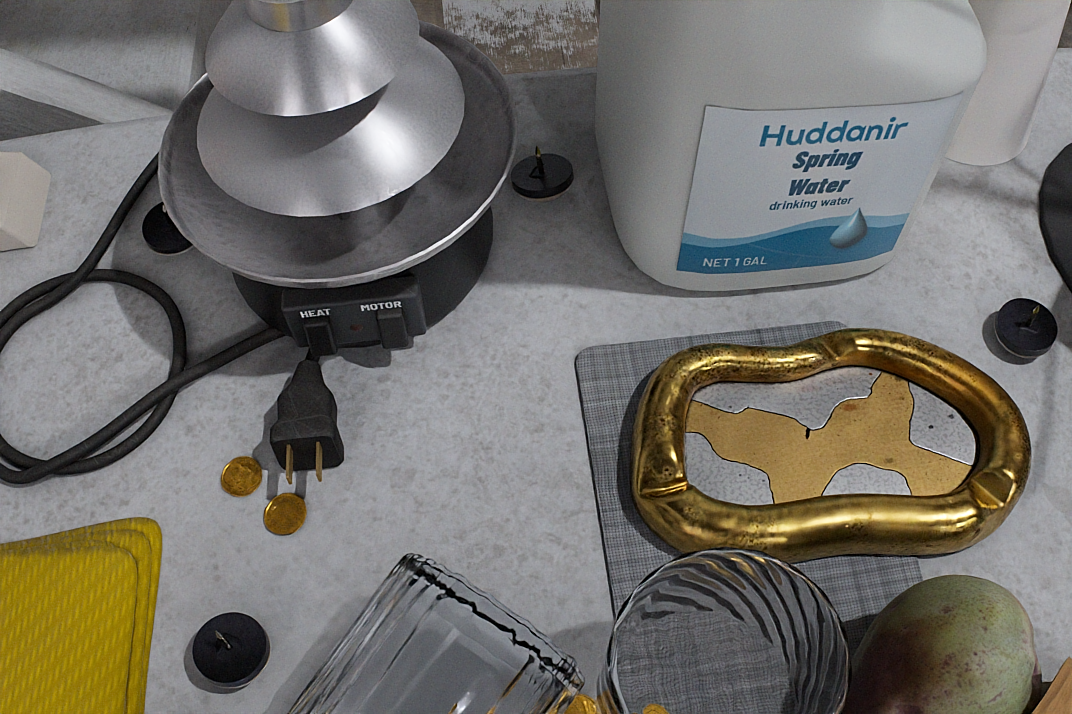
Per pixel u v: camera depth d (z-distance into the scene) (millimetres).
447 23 1373
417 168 392
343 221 433
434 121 398
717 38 331
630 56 389
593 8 1386
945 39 357
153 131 539
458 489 428
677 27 336
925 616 328
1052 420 440
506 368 458
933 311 472
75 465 427
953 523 391
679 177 405
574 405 448
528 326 469
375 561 411
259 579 407
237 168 387
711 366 434
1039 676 333
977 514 392
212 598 402
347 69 354
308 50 349
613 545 411
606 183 496
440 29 458
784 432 429
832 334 444
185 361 459
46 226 506
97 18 838
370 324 439
